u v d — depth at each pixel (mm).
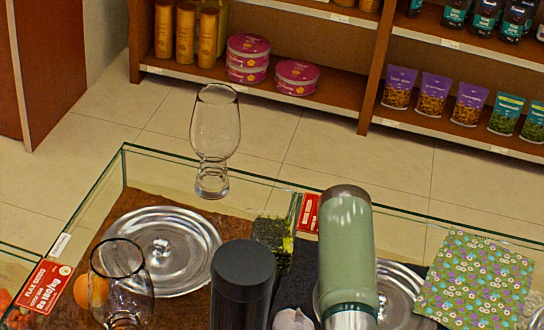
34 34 2260
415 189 2555
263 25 2946
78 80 2738
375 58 2556
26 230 2149
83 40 2685
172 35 2849
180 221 1019
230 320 686
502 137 2704
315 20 2867
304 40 2942
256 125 2773
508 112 2643
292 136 2739
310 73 2780
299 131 2773
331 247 901
